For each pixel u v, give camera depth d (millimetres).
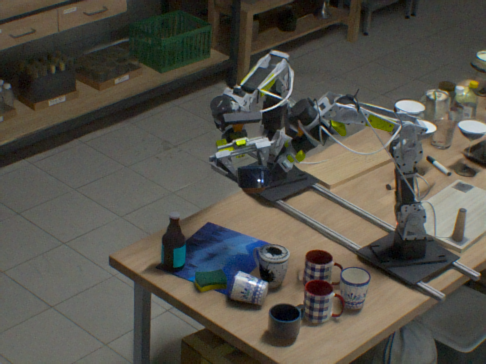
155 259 3421
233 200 3744
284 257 3266
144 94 5927
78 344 4404
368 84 6618
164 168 5635
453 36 7318
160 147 5821
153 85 5994
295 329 3088
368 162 3979
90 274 4815
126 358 4347
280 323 3066
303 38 7160
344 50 7030
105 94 5865
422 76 6756
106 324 4523
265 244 3521
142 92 6364
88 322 4528
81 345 4400
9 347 4366
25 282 4739
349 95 3170
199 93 6394
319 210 3718
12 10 5026
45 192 5374
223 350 3715
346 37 7212
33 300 4635
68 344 4401
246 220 3641
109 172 5571
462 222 3528
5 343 4386
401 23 7465
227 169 3315
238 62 6439
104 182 5485
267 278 3292
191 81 6159
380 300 3301
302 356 3058
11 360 4300
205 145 5865
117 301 4659
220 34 6710
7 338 4413
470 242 3565
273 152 3723
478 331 4023
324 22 6959
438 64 6920
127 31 6562
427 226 3634
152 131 5967
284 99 3444
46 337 4431
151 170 5611
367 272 3246
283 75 3563
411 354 3718
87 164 5627
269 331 3108
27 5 5078
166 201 5363
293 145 3205
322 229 3587
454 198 3797
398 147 3237
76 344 4403
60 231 5090
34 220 5157
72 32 6250
